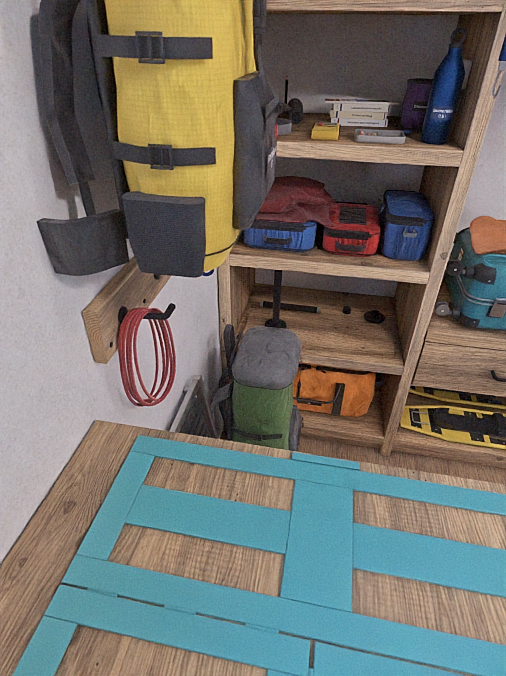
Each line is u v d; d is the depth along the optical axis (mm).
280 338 1352
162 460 666
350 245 1339
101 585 514
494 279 1287
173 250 524
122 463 661
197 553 550
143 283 809
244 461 660
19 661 453
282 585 515
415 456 1781
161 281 897
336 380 1696
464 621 490
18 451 553
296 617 488
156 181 506
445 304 1415
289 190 1424
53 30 469
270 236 1395
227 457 666
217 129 482
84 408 703
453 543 559
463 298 1384
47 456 617
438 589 517
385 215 1368
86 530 574
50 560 542
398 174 1623
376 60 1438
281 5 1011
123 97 472
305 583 517
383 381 1914
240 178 526
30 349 553
